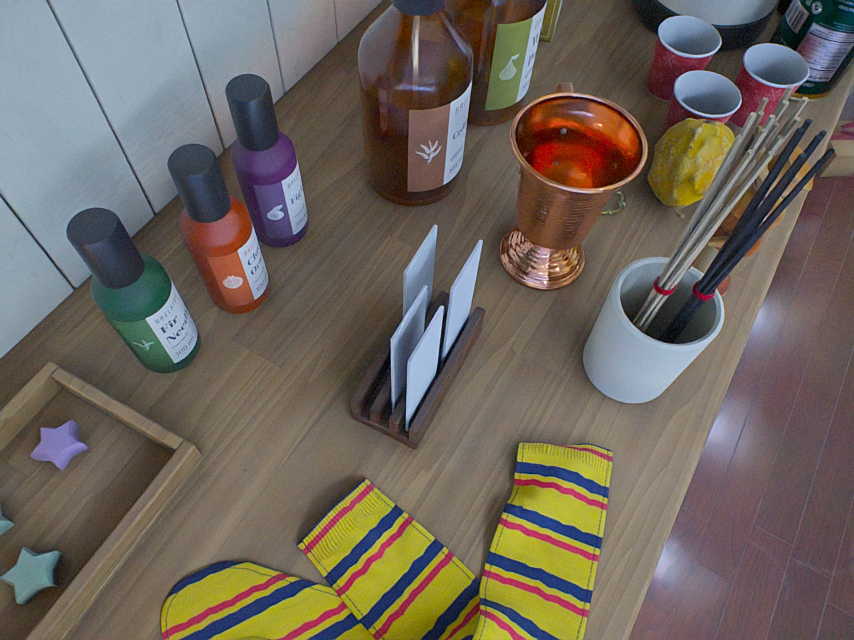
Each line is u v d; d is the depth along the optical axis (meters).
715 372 0.500
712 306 0.426
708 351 0.509
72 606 0.381
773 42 0.645
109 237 0.364
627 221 0.570
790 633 1.217
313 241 0.545
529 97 0.642
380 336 0.503
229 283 0.469
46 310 0.494
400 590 0.410
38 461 0.438
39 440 0.445
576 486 0.441
